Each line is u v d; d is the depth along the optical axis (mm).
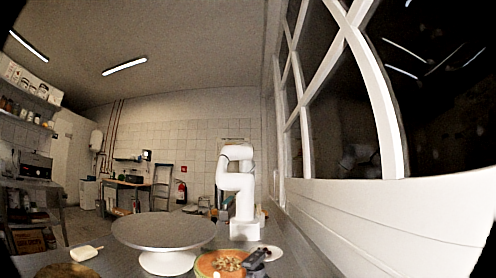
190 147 2678
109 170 2572
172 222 380
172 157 2658
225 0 1138
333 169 510
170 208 2458
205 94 2892
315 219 592
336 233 400
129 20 1121
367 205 269
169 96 2947
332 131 523
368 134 2520
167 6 1101
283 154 1344
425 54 1167
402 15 825
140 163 2672
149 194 2481
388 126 217
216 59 2113
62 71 1361
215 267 252
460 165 894
